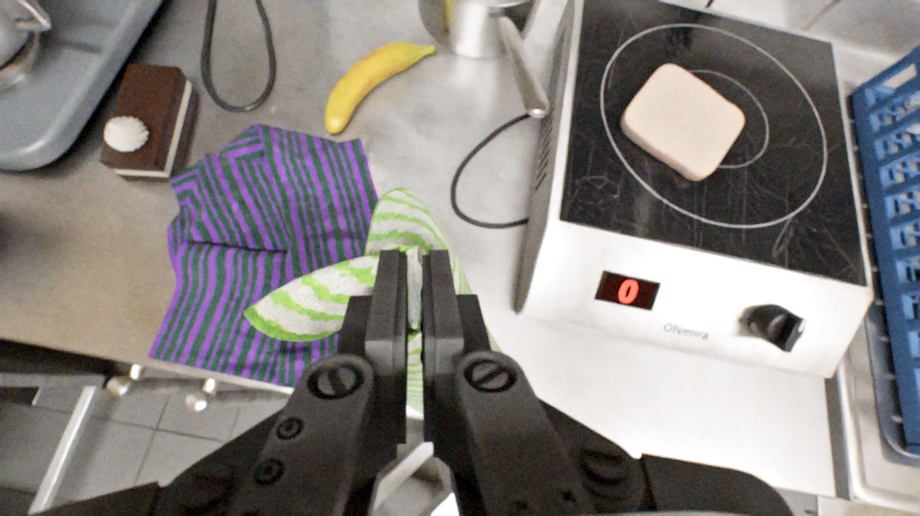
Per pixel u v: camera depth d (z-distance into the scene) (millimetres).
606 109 416
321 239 417
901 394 458
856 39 603
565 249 379
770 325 374
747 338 401
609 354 435
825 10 580
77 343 383
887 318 488
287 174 432
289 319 119
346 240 427
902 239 519
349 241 428
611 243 377
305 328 120
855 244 398
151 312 398
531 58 547
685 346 404
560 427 67
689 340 402
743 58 458
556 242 378
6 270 396
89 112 438
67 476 1073
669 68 425
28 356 1148
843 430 440
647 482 62
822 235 397
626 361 434
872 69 612
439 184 475
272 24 518
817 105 449
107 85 451
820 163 424
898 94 530
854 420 441
